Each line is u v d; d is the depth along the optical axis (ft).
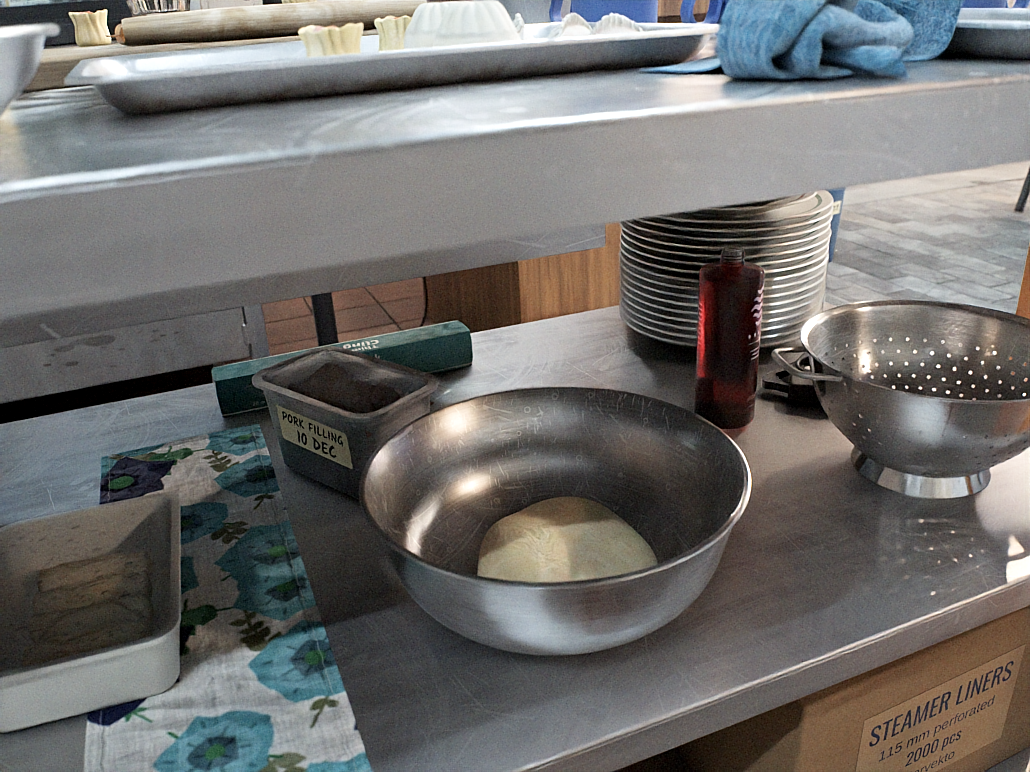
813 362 2.536
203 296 2.141
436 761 1.733
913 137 1.351
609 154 1.163
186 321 6.617
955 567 2.208
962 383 2.795
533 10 2.968
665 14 5.432
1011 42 1.581
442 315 8.023
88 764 1.757
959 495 2.494
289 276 2.205
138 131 1.253
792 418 3.010
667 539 2.265
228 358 6.848
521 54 1.646
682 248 3.566
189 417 3.267
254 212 1.017
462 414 2.410
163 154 1.028
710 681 1.895
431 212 1.099
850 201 12.058
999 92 1.385
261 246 1.034
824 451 2.789
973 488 2.508
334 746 1.777
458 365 3.552
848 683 2.302
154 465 2.927
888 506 2.481
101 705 1.875
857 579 2.188
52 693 1.816
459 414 2.405
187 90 1.447
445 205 1.103
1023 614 2.529
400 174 1.066
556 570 1.988
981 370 2.763
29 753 1.793
